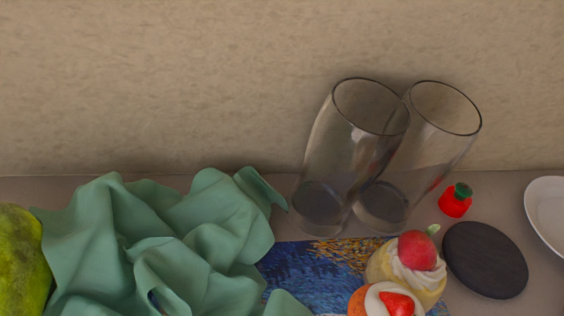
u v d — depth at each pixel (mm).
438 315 763
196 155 775
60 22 604
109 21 618
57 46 621
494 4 734
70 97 667
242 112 746
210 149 774
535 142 943
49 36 612
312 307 721
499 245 844
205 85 704
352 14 690
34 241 612
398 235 827
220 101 726
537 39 793
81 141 712
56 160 722
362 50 729
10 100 650
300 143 809
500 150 934
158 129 730
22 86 642
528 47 799
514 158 957
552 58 825
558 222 922
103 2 602
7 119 665
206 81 700
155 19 629
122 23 623
